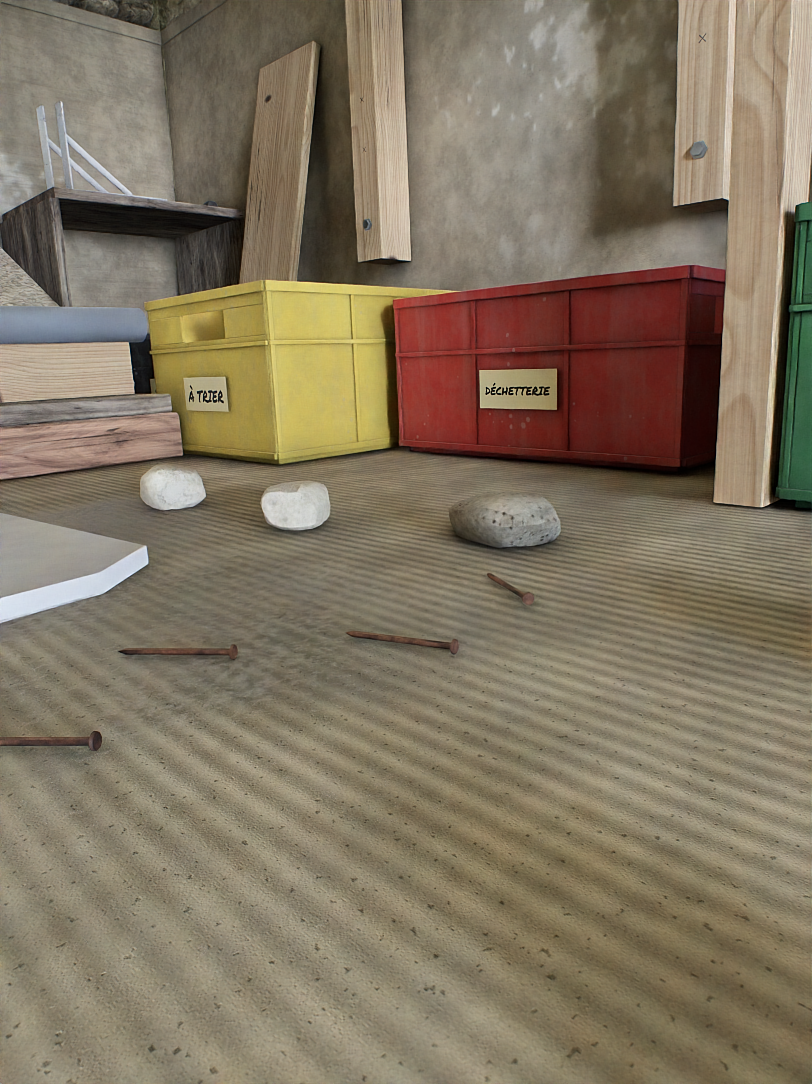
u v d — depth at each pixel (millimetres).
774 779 210
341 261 1464
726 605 355
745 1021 133
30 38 1559
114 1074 127
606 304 750
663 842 185
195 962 152
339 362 950
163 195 1824
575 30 1032
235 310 904
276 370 880
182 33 1698
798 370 530
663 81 962
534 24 1075
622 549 462
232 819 201
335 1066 128
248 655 315
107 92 1691
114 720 261
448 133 1222
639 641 315
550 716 252
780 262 524
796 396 535
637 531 507
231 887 174
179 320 1003
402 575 424
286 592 400
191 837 194
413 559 457
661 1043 130
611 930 157
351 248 1438
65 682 294
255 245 1491
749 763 218
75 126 1653
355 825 196
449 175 1237
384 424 1022
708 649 304
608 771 217
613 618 344
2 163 1558
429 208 1281
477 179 1199
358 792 212
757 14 498
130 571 441
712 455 768
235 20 1552
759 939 152
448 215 1255
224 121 1644
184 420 1045
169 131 1808
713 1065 125
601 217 1062
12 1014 140
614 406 766
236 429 954
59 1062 130
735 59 514
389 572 431
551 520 461
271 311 863
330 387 945
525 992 142
